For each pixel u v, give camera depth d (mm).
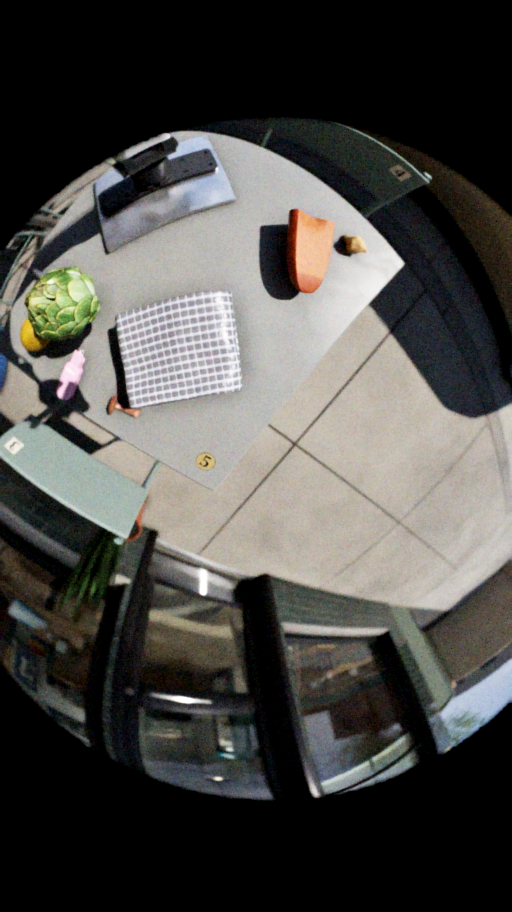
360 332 1037
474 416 1416
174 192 189
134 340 261
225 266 280
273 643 1320
